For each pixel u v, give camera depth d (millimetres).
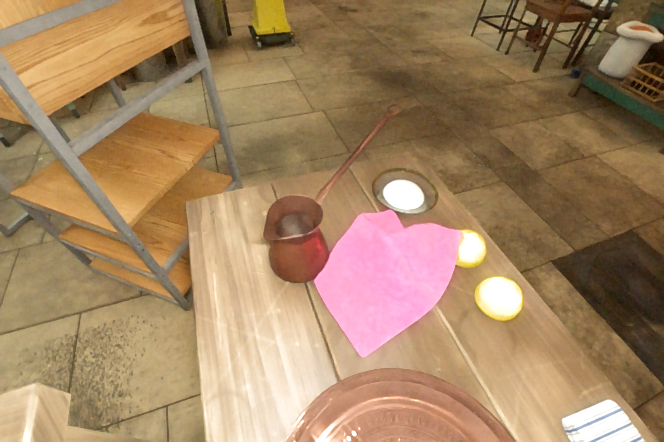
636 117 2155
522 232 1423
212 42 2682
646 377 1012
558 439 295
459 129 1970
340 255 407
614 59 2008
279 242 367
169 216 1103
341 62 2593
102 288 1187
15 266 1239
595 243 1395
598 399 319
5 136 1830
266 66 2511
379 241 404
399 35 3056
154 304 1151
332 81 2359
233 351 345
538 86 2414
